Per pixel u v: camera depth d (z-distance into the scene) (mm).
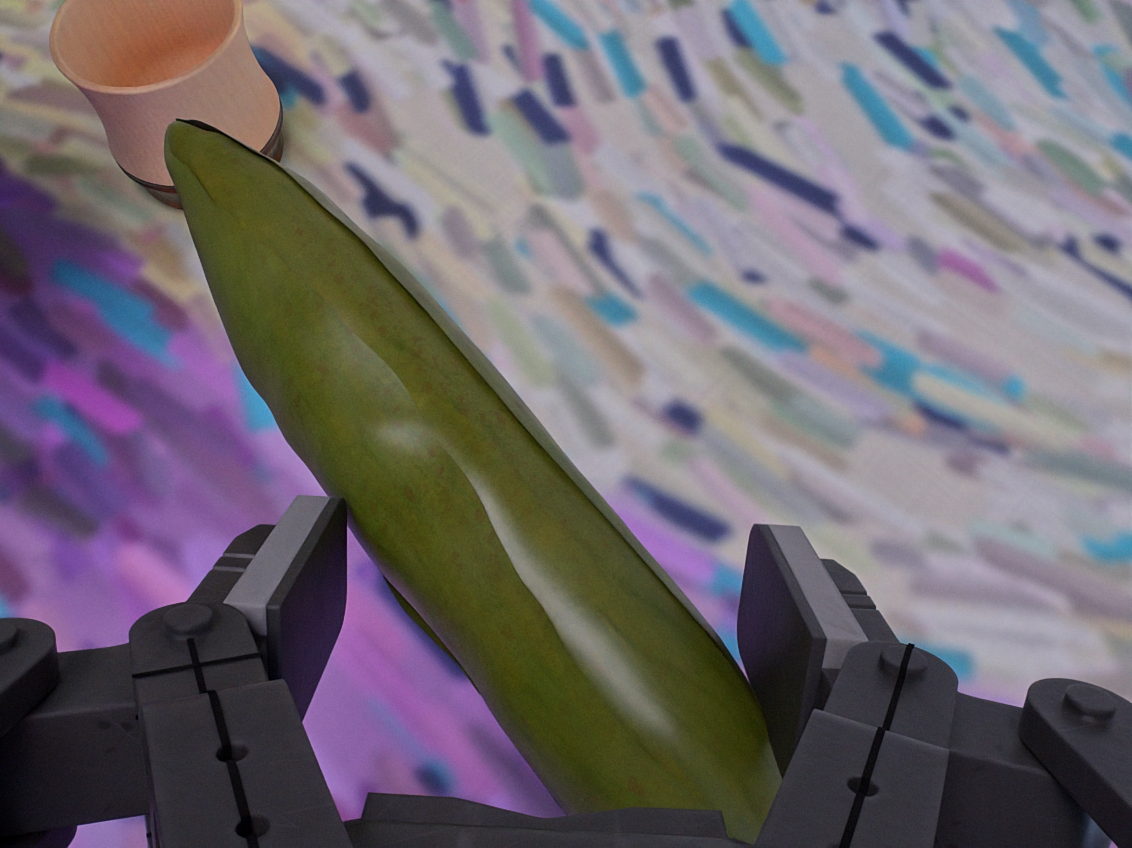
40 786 95
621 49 331
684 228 297
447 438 142
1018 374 273
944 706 98
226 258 164
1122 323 280
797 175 306
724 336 280
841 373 274
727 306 285
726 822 121
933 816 74
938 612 243
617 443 265
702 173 307
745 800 122
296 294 155
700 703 125
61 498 260
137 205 304
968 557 250
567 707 126
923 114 317
